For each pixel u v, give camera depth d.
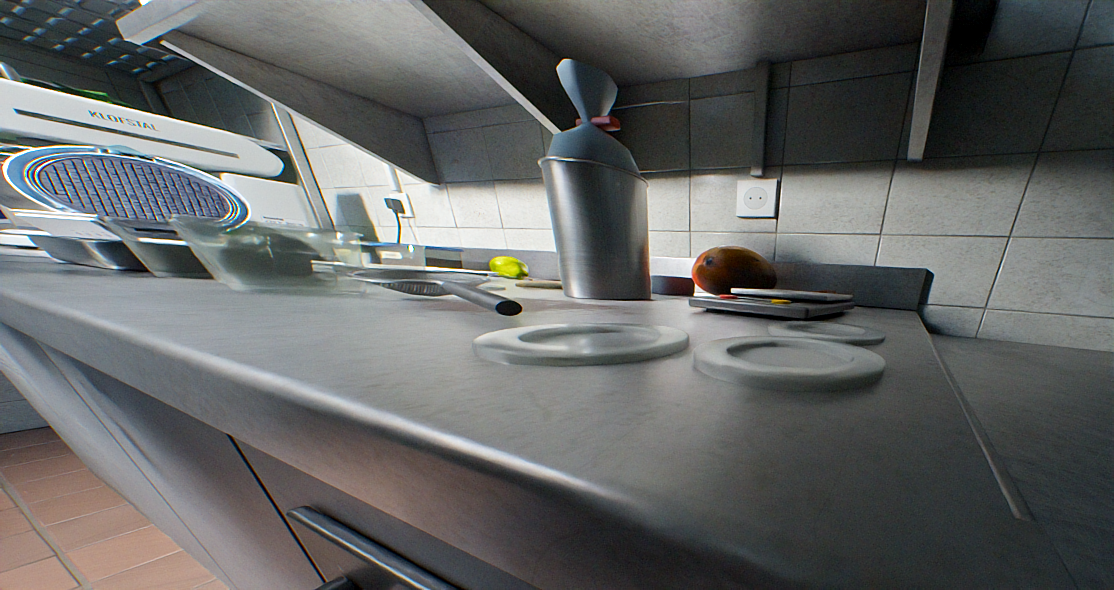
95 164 0.612
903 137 0.503
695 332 0.196
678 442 0.065
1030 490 0.120
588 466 0.055
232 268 0.387
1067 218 0.470
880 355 0.164
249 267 0.397
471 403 0.076
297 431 0.083
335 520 0.183
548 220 0.794
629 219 0.362
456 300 0.276
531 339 0.147
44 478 0.940
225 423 0.106
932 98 0.394
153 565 0.708
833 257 0.597
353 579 0.176
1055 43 0.418
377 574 0.155
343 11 0.475
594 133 0.331
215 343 0.109
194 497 0.346
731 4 0.418
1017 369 0.326
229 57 0.587
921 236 0.539
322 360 0.100
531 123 0.720
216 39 0.560
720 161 0.609
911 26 0.434
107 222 0.472
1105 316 0.492
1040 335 0.528
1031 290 0.512
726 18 0.441
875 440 0.071
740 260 0.486
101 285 0.224
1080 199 0.458
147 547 0.748
